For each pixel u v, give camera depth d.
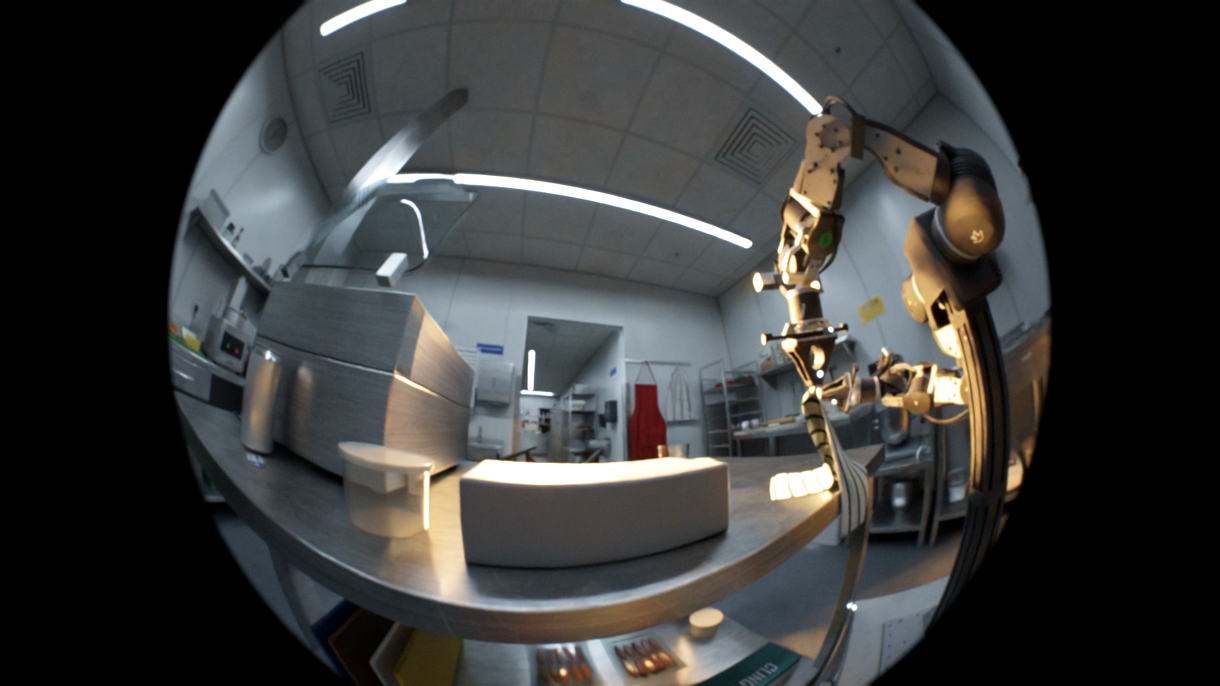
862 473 0.210
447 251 2.271
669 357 2.690
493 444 1.813
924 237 0.148
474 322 2.185
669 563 0.152
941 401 0.158
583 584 0.124
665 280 2.947
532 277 2.567
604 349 4.780
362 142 0.927
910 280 0.245
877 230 1.164
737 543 0.163
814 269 0.289
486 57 0.752
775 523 0.180
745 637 0.286
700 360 2.804
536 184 1.622
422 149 1.199
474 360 2.050
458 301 2.207
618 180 1.694
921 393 0.208
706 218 2.022
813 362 1.806
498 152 1.384
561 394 10.595
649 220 2.077
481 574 0.115
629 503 0.187
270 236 0.580
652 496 0.195
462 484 0.154
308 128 0.510
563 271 2.714
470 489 0.154
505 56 0.776
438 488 0.316
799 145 1.197
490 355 2.120
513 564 0.135
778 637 0.276
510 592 0.100
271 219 0.542
